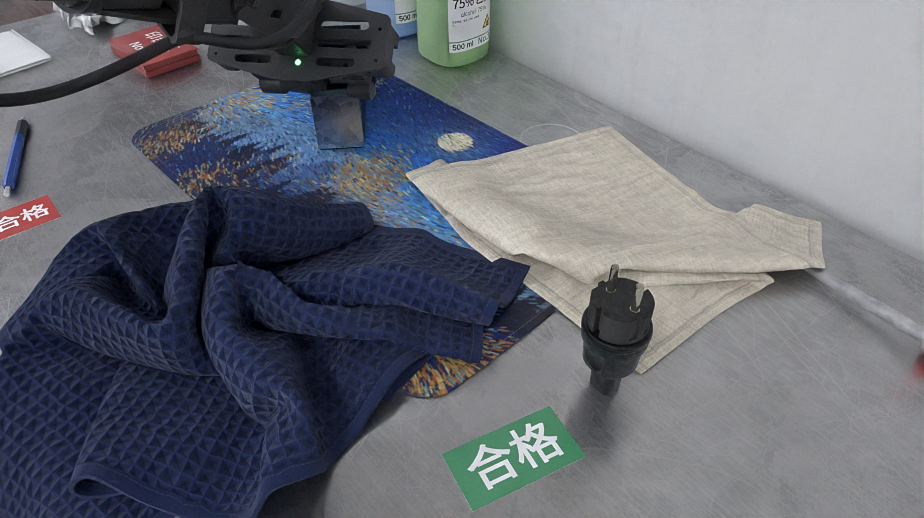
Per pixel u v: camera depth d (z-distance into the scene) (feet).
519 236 1.667
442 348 1.435
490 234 1.711
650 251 1.617
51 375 1.392
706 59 2.028
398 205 1.879
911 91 1.635
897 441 1.318
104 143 2.131
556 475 1.266
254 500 1.179
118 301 1.492
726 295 1.613
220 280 1.360
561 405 1.384
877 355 1.479
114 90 2.390
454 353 1.440
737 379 1.432
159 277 1.604
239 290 1.398
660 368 1.455
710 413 1.368
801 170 1.949
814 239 1.764
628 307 1.234
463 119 2.223
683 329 1.533
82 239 1.584
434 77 2.454
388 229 1.782
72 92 1.253
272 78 1.727
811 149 1.898
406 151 2.082
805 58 1.798
